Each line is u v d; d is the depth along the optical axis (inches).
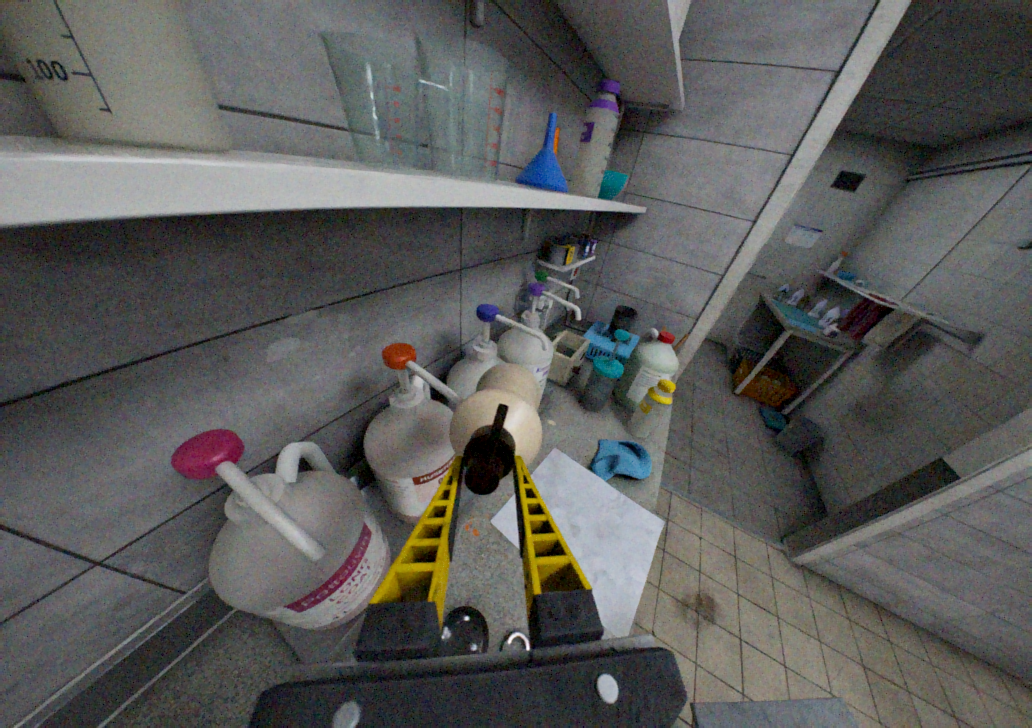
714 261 38.54
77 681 9.42
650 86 26.84
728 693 37.48
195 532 12.05
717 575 51.53
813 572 54.06
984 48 39.73
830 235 105.64
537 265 33.18
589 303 52.36
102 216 3.03
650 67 22.90
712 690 37.62
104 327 7.43
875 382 70.31
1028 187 49.46
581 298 52.72
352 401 17.57
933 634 46.08
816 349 102.09
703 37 28.03
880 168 89.50
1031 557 32.88
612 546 21.57
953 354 53.46
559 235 34.95
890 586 46.59
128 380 8.33
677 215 38.17
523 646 15.87
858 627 46.26
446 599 17.20
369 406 19.11
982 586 38.00
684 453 77.49
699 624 44.50
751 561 54.58
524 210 25.43
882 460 59.34
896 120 72.23
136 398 8.67
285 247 10.87
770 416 97.30
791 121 27.86
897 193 90.06
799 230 110.19
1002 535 33.83
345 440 18.41
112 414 8.27
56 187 2.64
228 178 3.90
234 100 7.79
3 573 7.06
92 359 7.44
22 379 6.38
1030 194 48.69
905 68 51.15
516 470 5.83
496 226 22.85
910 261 74.43
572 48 20.63
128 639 10.74
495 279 26.40
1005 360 43.96
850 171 94.02
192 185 3.61
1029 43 35.76
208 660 12.85
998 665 41.75
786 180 30.18
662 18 16.15
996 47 38.67
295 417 14.48
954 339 54.41
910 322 61.11
